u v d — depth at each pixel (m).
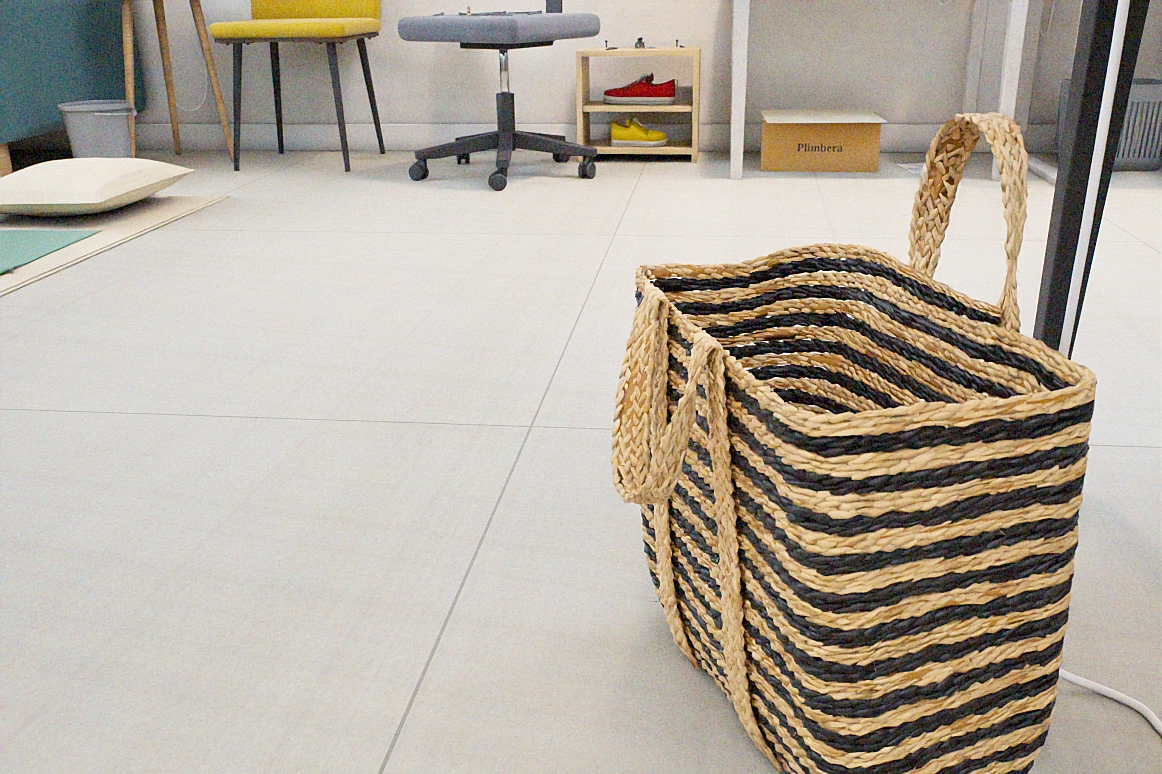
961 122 0.809
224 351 1.809
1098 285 2.119
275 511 1.254
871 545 0.660
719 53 3.741
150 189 2.909
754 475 0.725
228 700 0.922
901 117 3.743
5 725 0.894
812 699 0.706
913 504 0.661
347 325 1.938
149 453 1.415
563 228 2.680
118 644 1.003
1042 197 2.970
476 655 0.979
